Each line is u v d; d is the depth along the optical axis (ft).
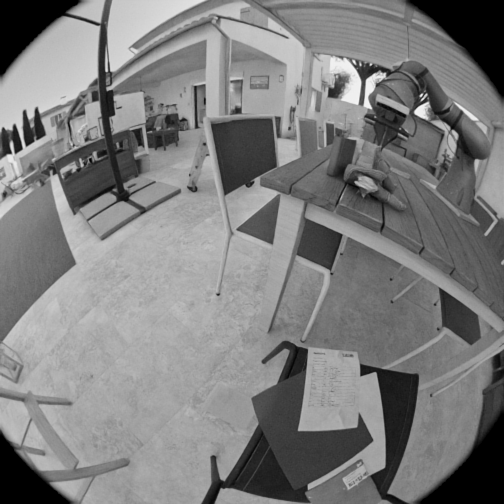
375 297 3.380
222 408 2.019
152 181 6.845
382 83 0.925
